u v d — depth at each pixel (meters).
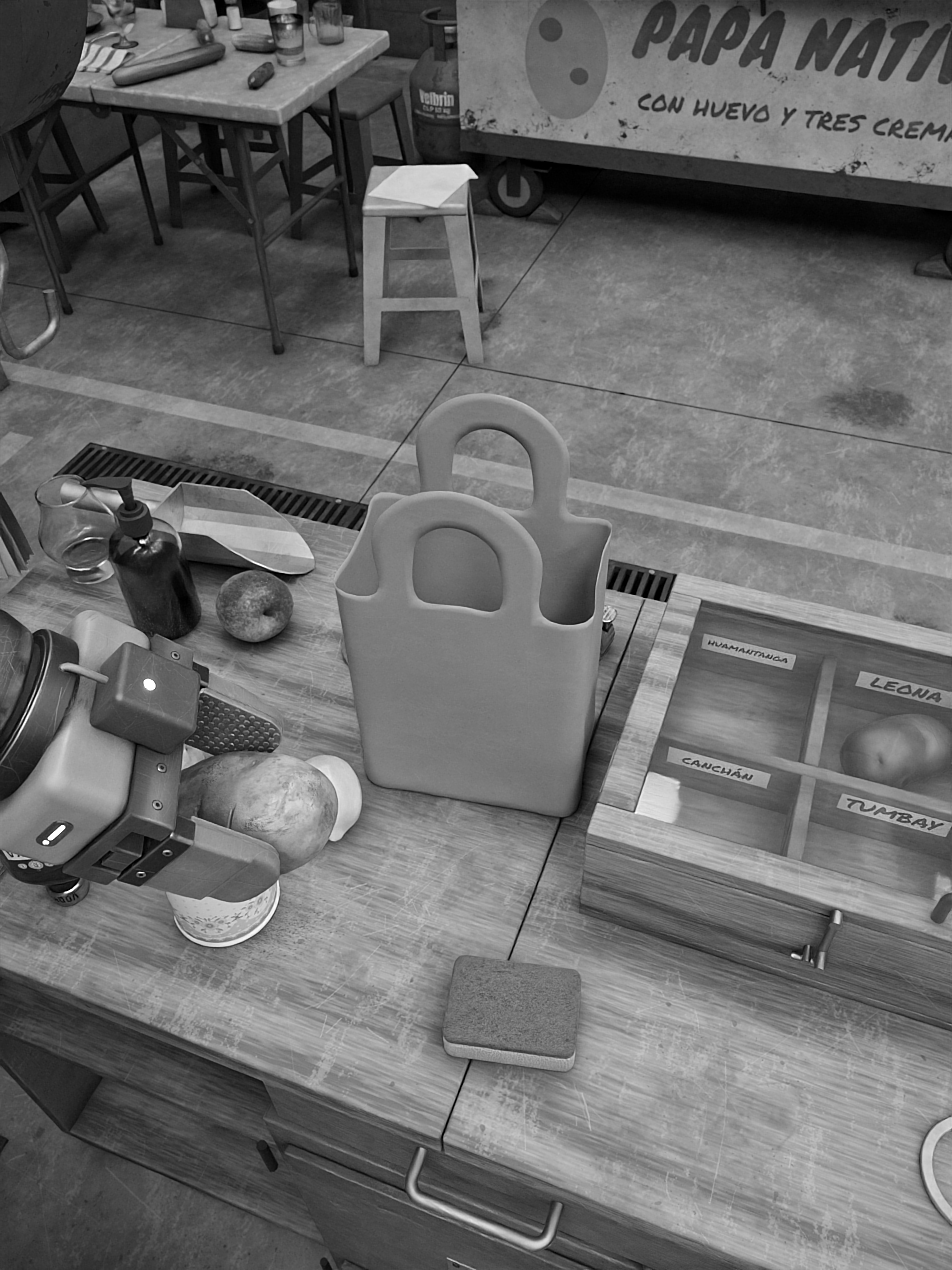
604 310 3.158
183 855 0.409
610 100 3.187
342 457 2.638
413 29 4.843
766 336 3.029
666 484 2.532
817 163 3.101
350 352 3.008
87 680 0.402
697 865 0.704
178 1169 1.357
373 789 0.896
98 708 0.388
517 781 0.848
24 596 1.080
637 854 0.721
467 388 2.858
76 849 0.395
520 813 0.876
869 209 3.639
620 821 0.729
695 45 2.997
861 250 3.414
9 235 3.617
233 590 0.983
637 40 3.042
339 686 0.982
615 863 0.739
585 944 0.789
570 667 0.730
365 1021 0.749
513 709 0.781
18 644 0.387
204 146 3.704
